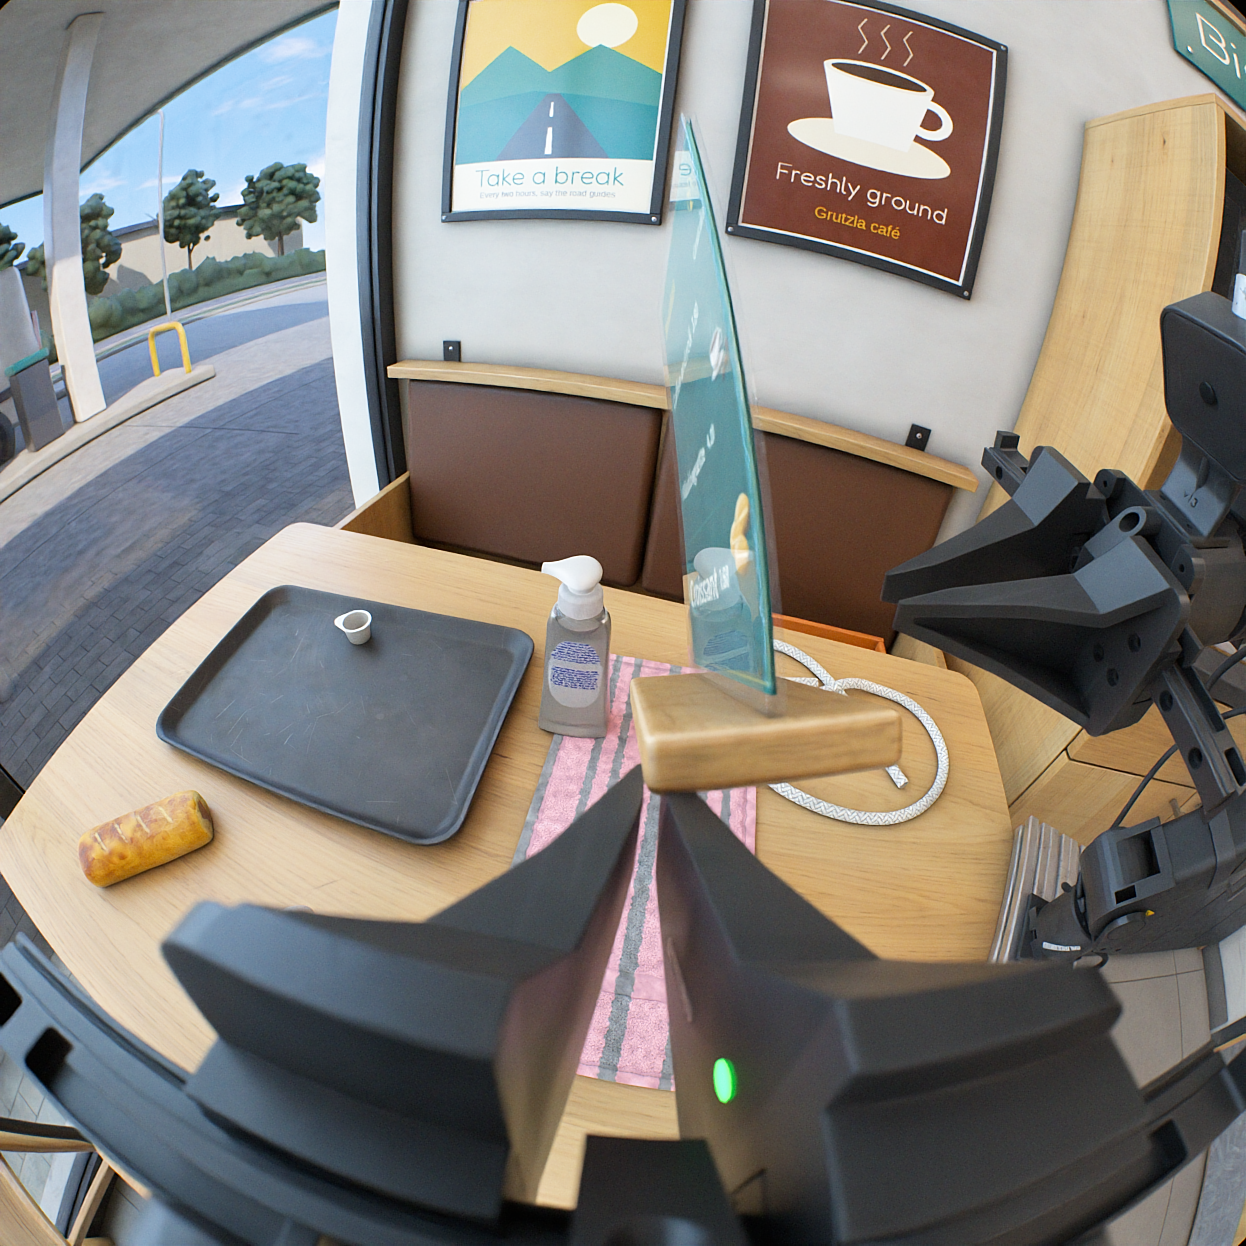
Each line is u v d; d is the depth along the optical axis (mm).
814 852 416
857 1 345
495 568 685
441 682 522
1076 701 127
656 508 1021
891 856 412
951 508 899
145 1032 208
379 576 652
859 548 944
